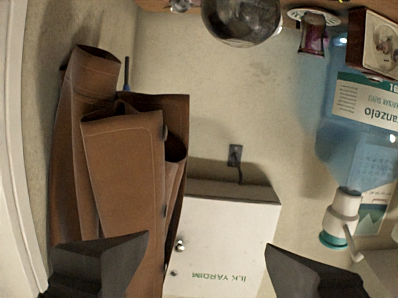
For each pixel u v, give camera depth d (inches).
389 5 11.67
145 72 29.07
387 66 15.08
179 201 17.62
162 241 14.30
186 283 31.84
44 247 13.35
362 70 15.58
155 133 11.66
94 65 10.19
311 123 30.31
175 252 30.31
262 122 30.50
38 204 12.73
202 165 32.33
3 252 10.38
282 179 32.62
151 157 11.89
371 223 34.35
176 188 16.62
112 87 11.29
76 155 11.73
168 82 29.38
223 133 31.05
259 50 27.94
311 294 4.60
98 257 4.48
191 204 28.26
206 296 32.52
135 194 12.14
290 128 30.60
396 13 12.45
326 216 27.15
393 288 27.10
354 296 4.13
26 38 9.52
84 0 14.14
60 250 4.50
